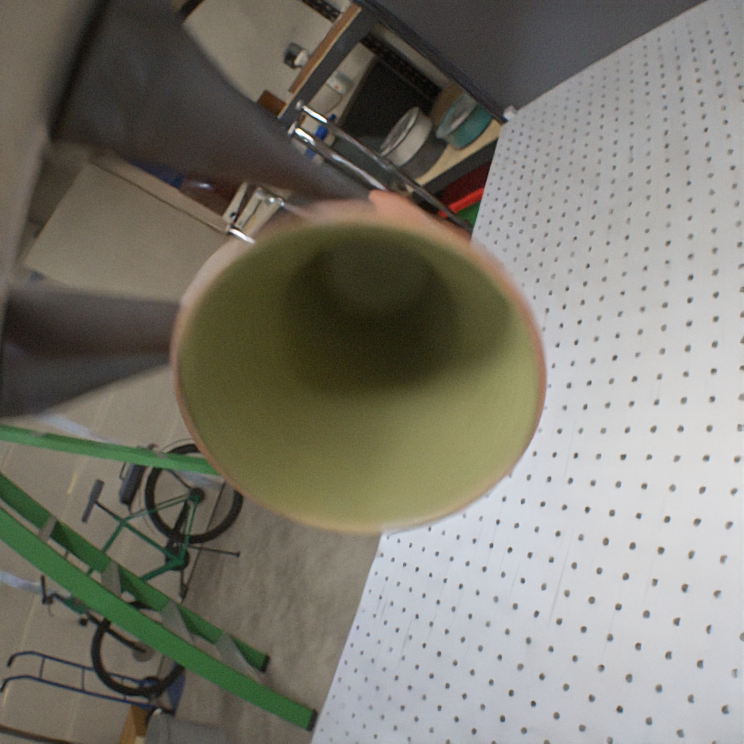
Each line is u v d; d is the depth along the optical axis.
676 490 0.325
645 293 0.426
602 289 0.477
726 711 0.225
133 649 2.543
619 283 0.460
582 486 0.401
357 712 0.488
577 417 0.439
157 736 1.957
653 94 0.515
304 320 0.178
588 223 0.535
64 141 0.060
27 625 2.737
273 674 1.917
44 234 2.745
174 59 0.060
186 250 3.289
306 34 1.617
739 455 0.293
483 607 0.428
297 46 1.685
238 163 0.086
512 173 0.736
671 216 0.430
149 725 1.958
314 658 1.737
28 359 0.095
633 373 0.404
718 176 0.393
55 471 3.001
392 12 0.691
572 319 0.498
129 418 3.331
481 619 0.422
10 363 0.092
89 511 2.514
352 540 1.901
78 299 0.114
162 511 3.388
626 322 0.434
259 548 2.615
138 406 3.375
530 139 0.728
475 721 0.368
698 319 0.366
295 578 2.138
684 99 0.465
